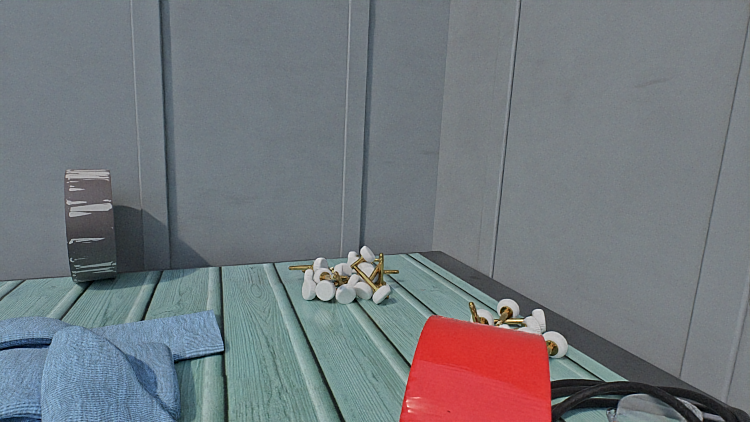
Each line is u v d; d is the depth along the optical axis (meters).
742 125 0.306
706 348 0.331
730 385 0.322
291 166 0.641
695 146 0.342
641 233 0.387
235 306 0.440
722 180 0.318
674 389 0.279
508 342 0.175
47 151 0.521
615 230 0.412
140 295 0.457
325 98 0.642
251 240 0.638
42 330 0.292
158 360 0.290
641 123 0.385
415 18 0.674
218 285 0.498
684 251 0.352
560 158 0.477
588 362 0.361
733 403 0.320
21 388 0.227
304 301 0.463
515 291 0.531
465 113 0.656
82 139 0.532
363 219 0.703
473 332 0.183
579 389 0.310
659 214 0.371
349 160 0.667
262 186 0.629
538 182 0.510
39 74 0.504
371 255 0.536
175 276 0.521
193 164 0.587
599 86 0.427
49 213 0.533
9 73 0.493
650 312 0.380
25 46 0.494
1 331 0.293
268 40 0.595
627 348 0.402
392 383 0.315
